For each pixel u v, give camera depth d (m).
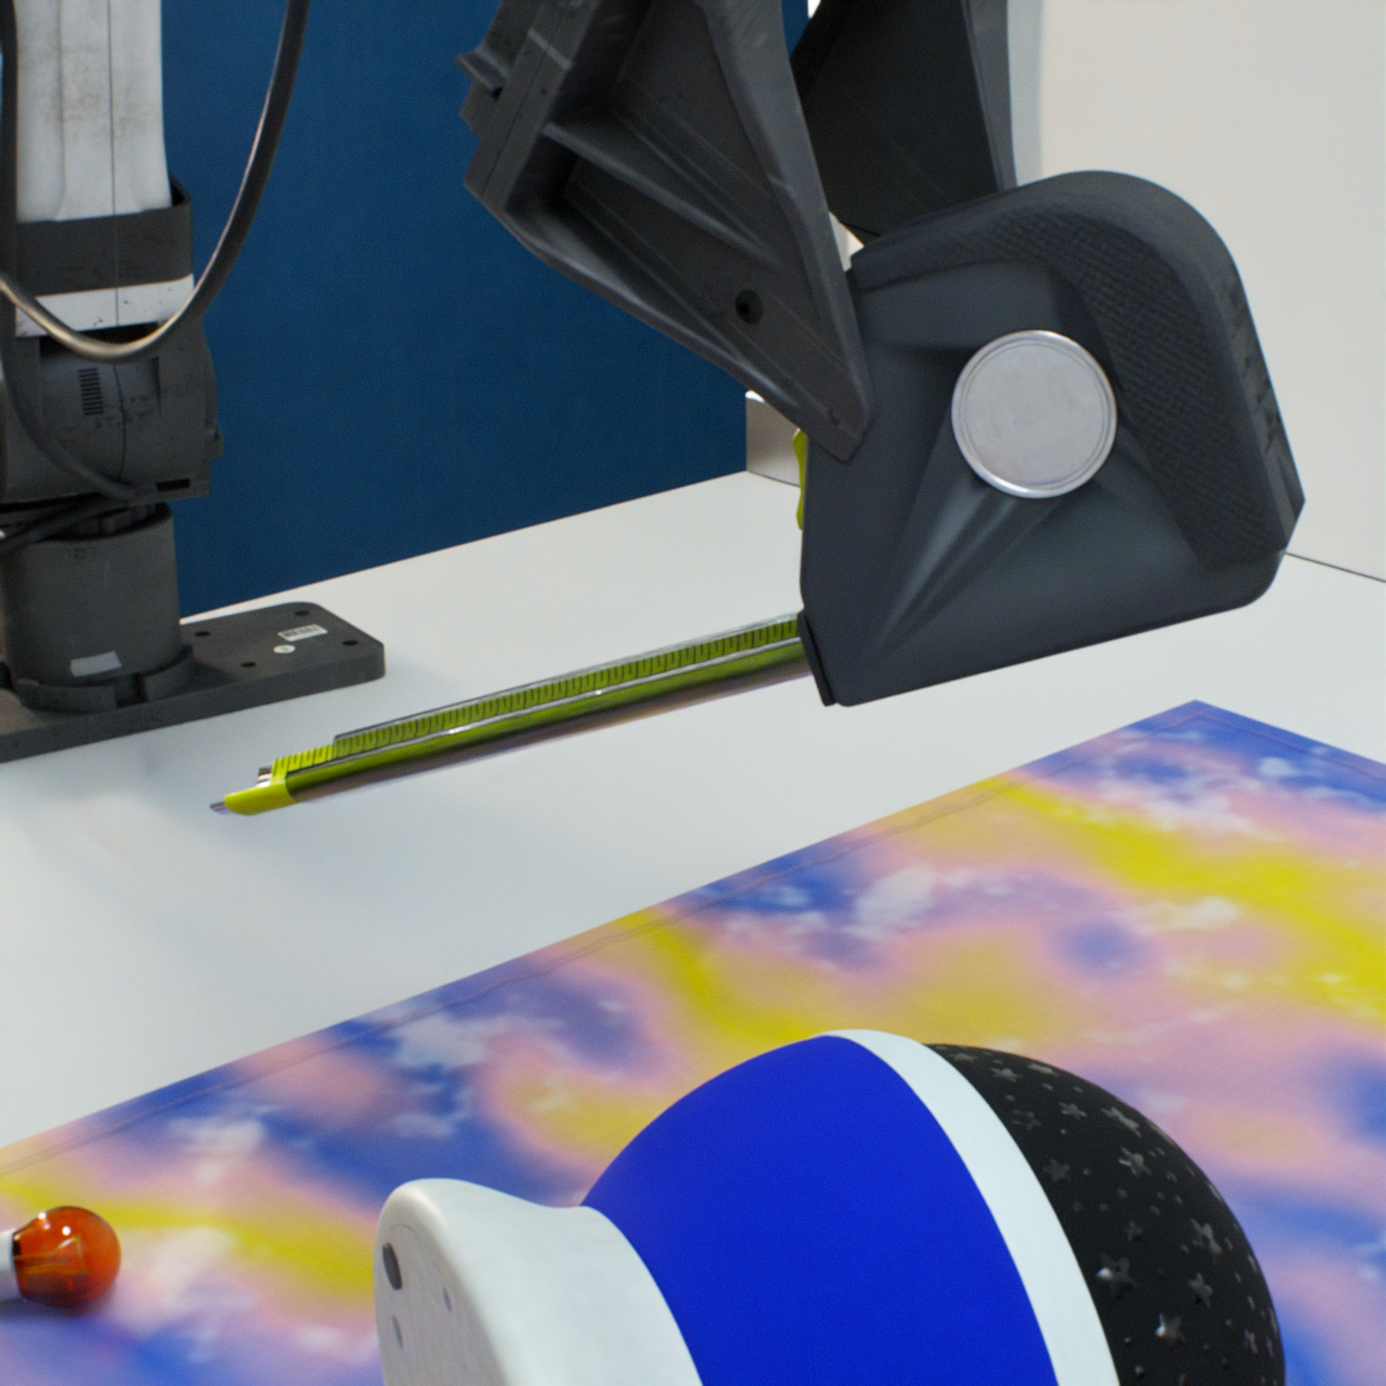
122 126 0.875
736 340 0.522
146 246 0.897
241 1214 0.676
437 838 0.888
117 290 0.900
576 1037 0.760
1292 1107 0.717
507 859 0.872
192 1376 0.611
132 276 0.899
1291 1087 0.727
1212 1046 0.749
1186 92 1.127
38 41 0.852
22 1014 0.776
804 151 0.499
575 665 1.033
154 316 0.910
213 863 0.871
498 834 0.890
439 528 1.743
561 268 0.523
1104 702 0.991
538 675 1.024
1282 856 0.864
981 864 0.862
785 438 1.238
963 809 0.902
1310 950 0.802
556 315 1.738
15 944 0.818
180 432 0.930
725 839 0.884
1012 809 0.901
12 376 0.876
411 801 0.916
